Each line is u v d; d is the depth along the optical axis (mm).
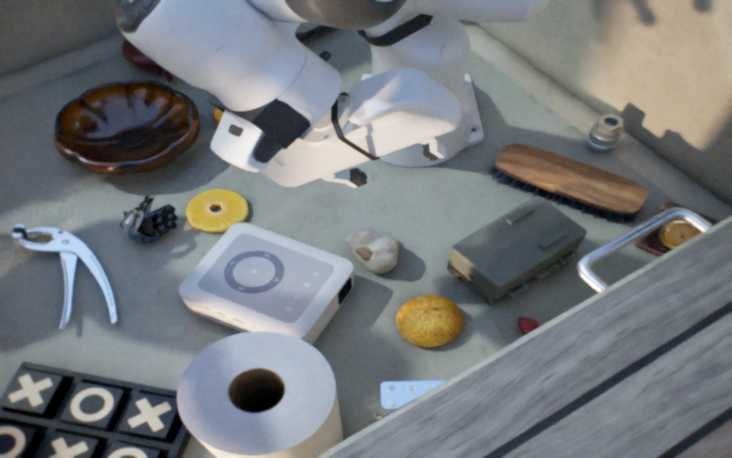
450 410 446
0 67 1151
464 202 1027
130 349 901
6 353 897
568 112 1124
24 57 1160
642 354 467
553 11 1068
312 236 994
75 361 892
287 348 663
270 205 1023
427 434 438
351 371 886
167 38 561
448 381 466
